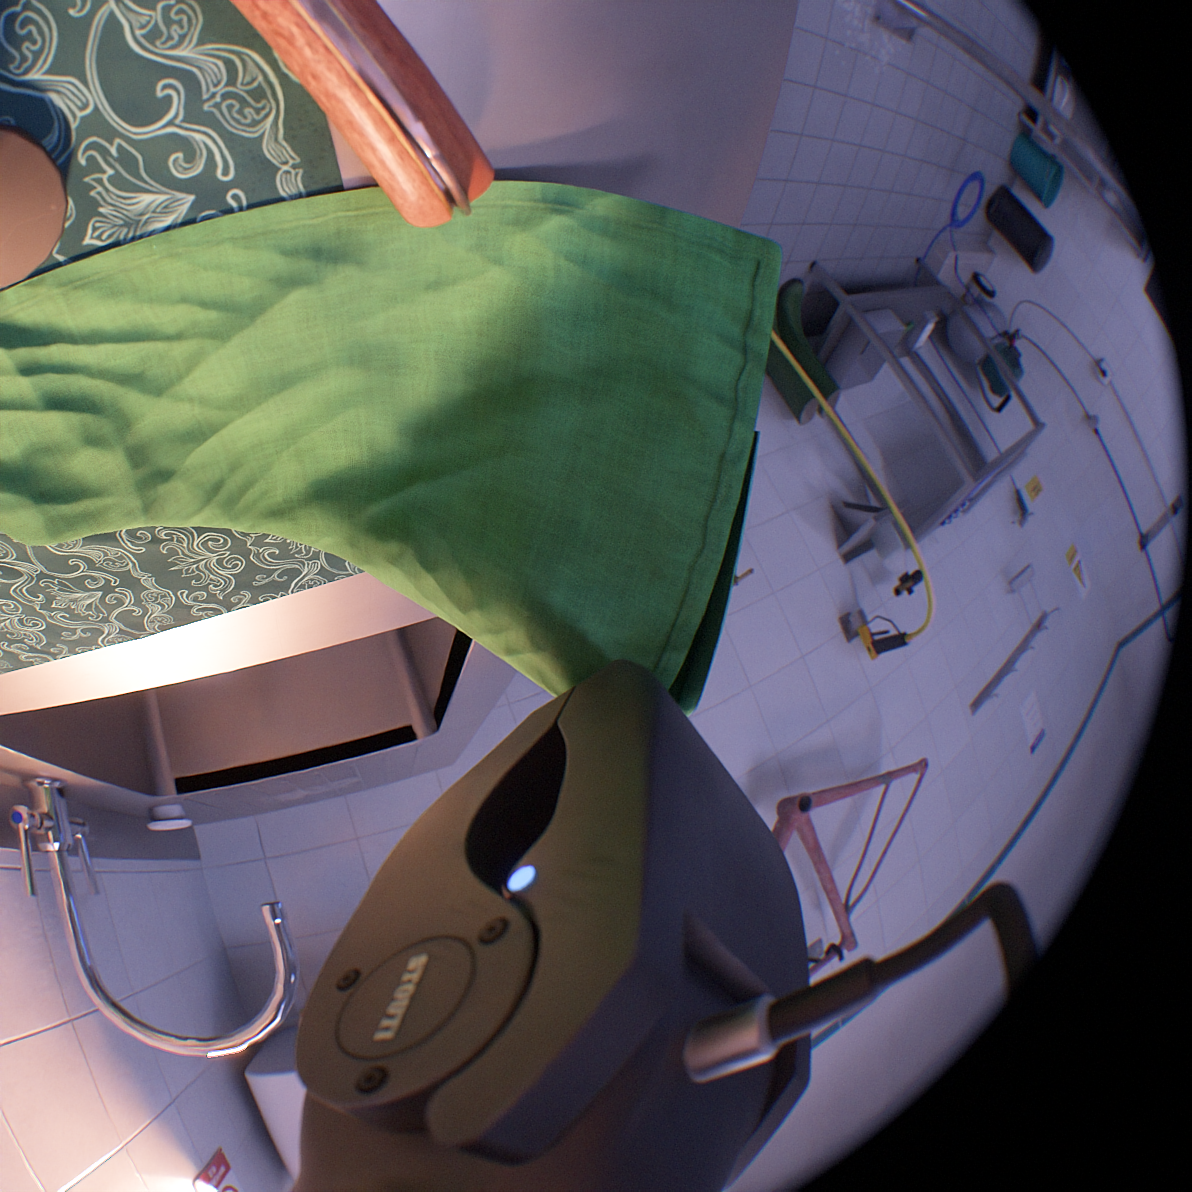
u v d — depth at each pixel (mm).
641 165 153
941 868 855
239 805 1021
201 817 1088
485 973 61
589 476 165
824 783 1115
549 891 70
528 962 58
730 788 100
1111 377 920
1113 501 1013
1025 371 1572
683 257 142
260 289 159
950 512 1246
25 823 500
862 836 1005
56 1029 419
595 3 107
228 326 166
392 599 365
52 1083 344
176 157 124
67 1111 327
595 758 93
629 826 70
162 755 839
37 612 275
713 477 145
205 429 194
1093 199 695
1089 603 1089
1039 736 929
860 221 1402
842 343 1579
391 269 163
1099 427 1079
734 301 138
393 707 865
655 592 150
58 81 99
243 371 179
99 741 676
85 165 118
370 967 79
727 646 1354
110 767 679
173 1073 574
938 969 651
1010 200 1208
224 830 1229
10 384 155
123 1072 471
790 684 1273
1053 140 795
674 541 149
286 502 230
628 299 153
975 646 1191
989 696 1035
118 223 134
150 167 124
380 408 201
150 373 171
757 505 1554
